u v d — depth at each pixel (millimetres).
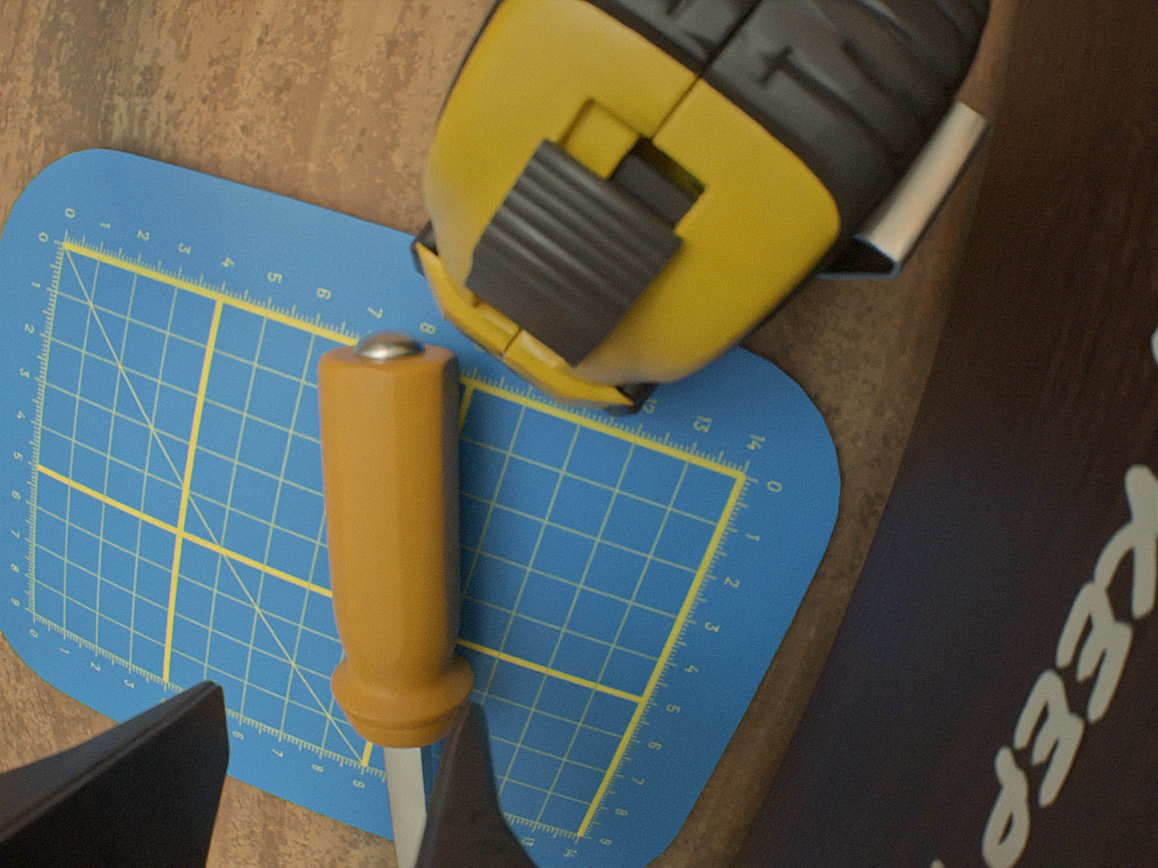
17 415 147
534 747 157
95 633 160
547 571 146
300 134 132
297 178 134
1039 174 94
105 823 67
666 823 161
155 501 149
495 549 146
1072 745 62
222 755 95
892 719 103
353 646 127
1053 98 91
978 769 77
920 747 93
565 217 68
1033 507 82
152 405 143
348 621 126
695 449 138
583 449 140
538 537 145
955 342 114
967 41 60
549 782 160
